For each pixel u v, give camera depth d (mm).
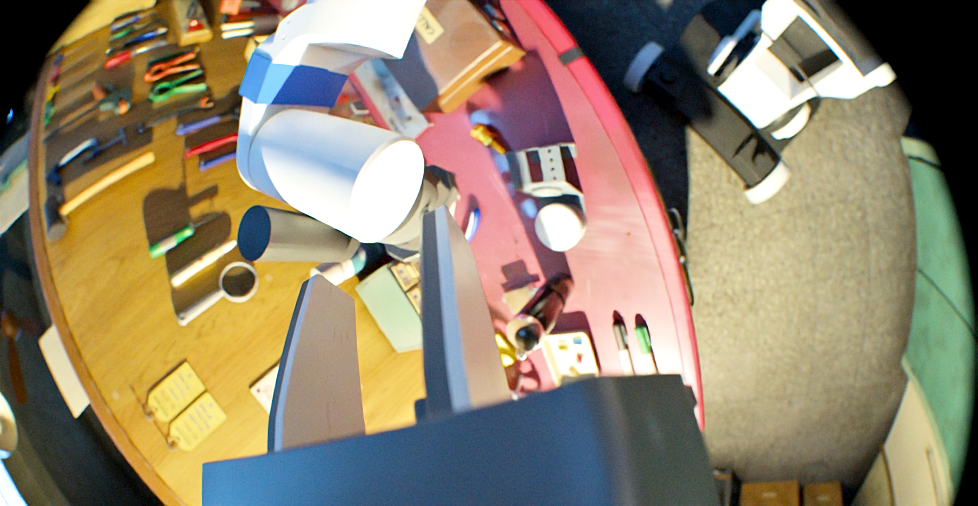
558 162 282
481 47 229
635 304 407
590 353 484
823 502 760
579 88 262
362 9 72
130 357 309
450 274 59
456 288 58
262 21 294
